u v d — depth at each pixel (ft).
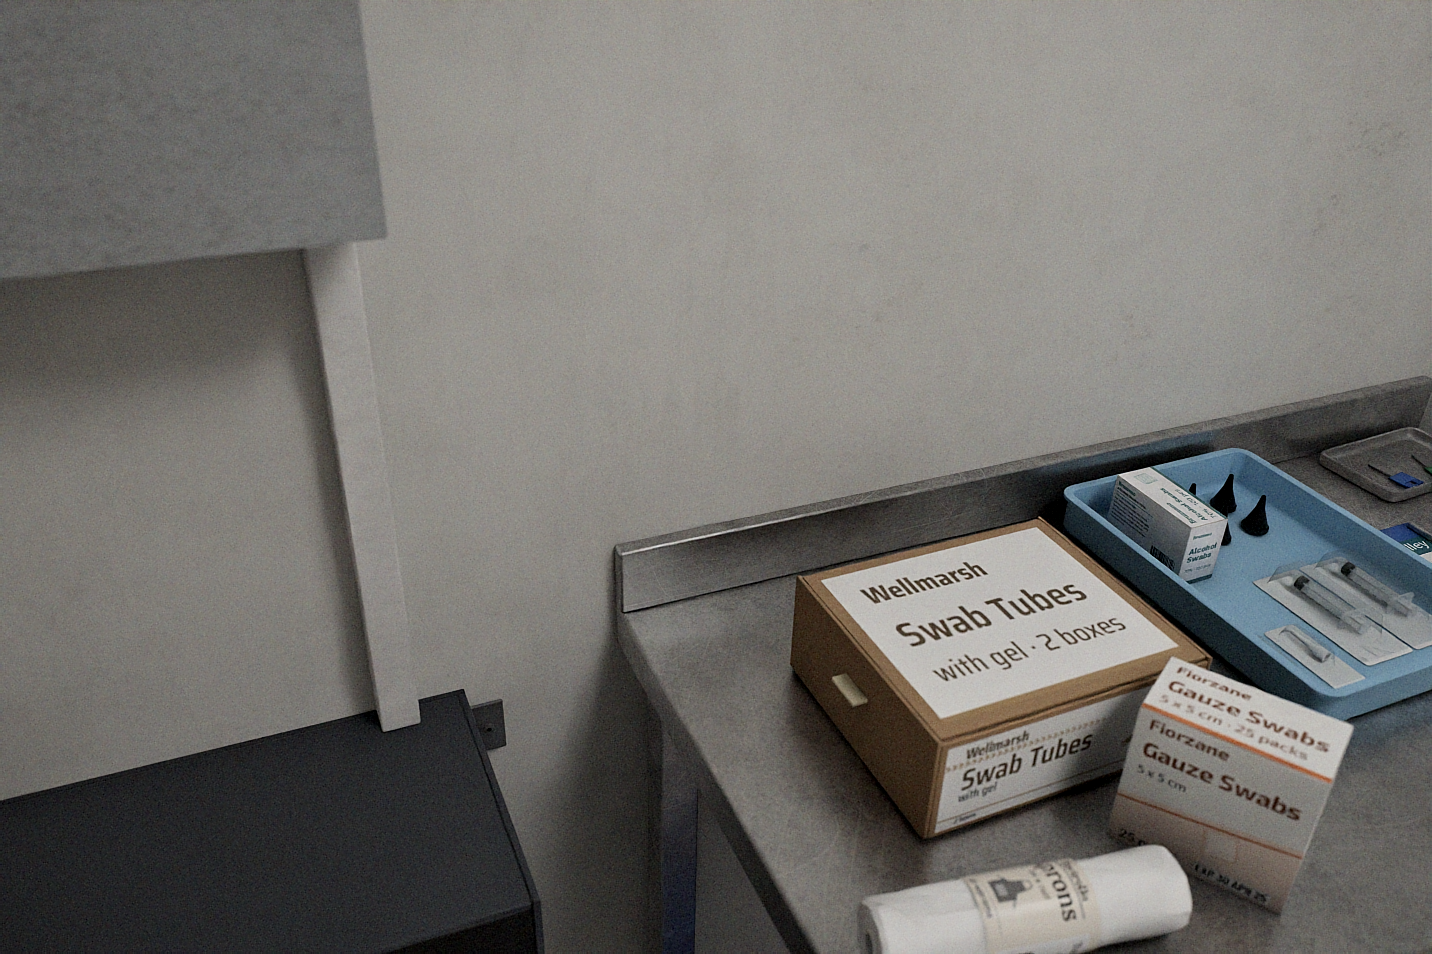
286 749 3.008
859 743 2.770
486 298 2.699
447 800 2.876
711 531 3.236
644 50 2.562
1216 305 3.616
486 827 2.807
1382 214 3.702
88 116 1.890
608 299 2.819
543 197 2.635
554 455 2.971
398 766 2.967
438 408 2.787
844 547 3.437
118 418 2.513
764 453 3.224
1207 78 3.182
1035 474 3.595
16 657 2.686
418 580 2.997
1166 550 3.378
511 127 2.533
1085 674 2.622
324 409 2.680
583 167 2.637
